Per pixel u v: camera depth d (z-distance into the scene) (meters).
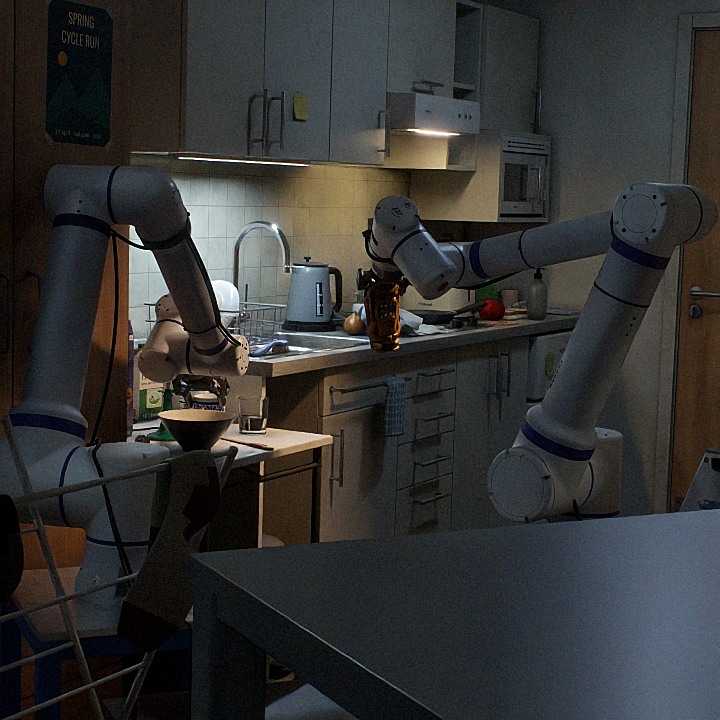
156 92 4.144
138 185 3.052
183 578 1.895
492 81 5.758
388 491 4.716
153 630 1.879
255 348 4.412
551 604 1.132
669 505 5.990
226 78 4.253
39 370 2.978
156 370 3.552
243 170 4.893
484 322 5.515
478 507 5.309
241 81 4.317
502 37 5.804
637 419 6.028
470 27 5.693
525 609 1.117
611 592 1.173
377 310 3.611
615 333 2.983
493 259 3.313
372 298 3.607
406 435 4.792
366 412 4.554
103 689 3.493
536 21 6.068
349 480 4.497
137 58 4.167
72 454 2.909
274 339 4.428
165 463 1.890
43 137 3.171
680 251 5.884
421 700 0.909
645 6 5.884
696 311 5.868
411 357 4.780
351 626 1.059
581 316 3.026
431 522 4.996
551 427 3.056
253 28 4.349
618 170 5.988
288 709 3.075
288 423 4.394
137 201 3.054
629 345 3.019
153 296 4.534
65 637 2.684
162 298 3.668
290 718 3.023
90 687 2.012
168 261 3.212
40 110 3.157
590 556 1.288
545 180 6.107
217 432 3.578
